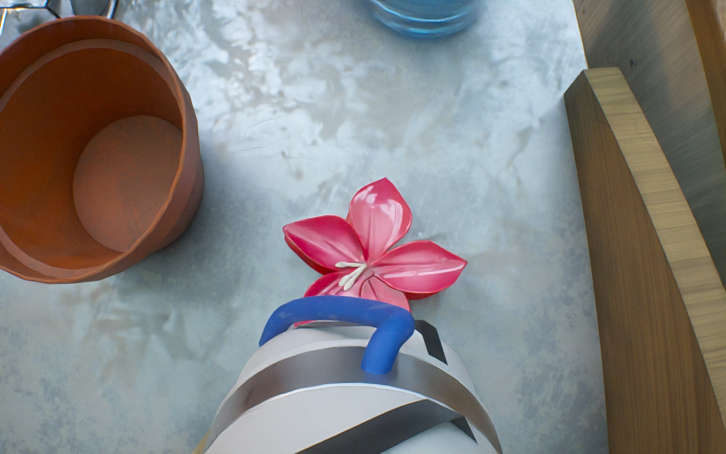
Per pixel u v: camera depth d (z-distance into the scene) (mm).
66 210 339
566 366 335
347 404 139
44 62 284
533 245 342
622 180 279
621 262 292
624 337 296
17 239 281
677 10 389
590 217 332
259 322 342
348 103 353
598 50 558
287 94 354
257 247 346
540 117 349
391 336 155
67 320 345
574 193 344
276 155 351
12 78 281
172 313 344
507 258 342
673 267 236
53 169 332
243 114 354
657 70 441
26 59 278
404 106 352
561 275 340
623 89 299
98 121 345
